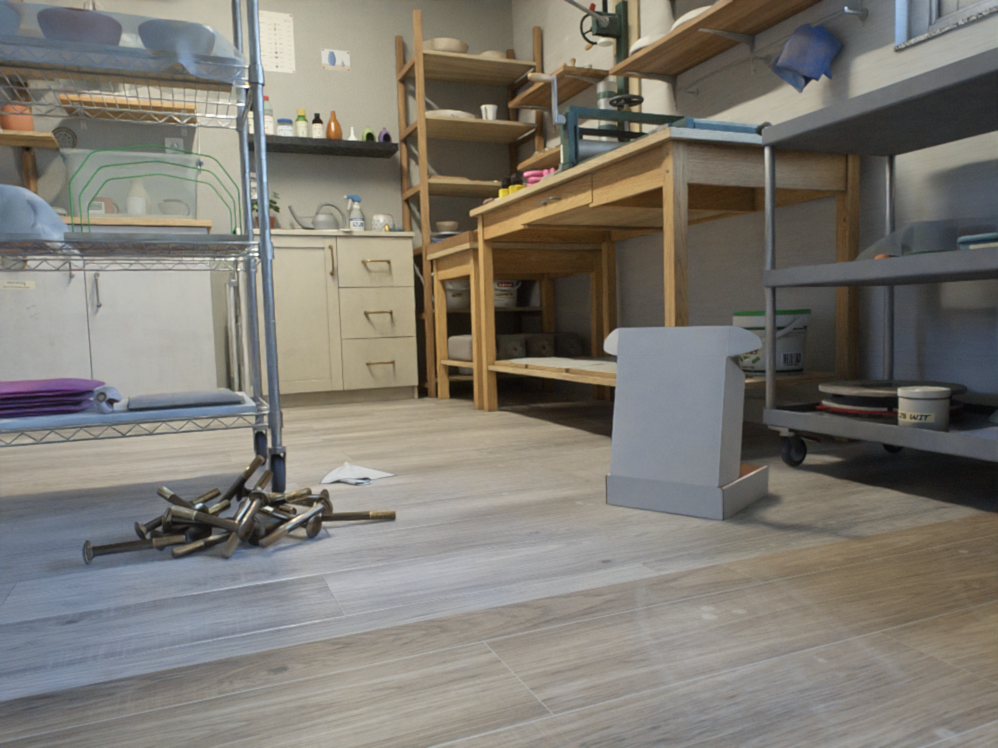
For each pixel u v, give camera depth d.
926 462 1.895
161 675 0.850
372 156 4.077
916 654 0.844
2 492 1.879
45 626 1.007
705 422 1.445
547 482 1.800
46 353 3.165
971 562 1.142
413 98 4.176
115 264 3.245
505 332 4.478
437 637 0.930
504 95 4.385
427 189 3.822
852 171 2.158
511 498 1.649
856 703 0.743
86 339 3.219
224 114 3.803
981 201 1.889
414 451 2.293
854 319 2.196
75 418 1.562
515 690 0.791
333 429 2.837
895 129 1.708
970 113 1.587
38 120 3.494
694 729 0.706
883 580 1.078
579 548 1.276
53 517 1.606
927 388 1.544
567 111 2.551
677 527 1.384
